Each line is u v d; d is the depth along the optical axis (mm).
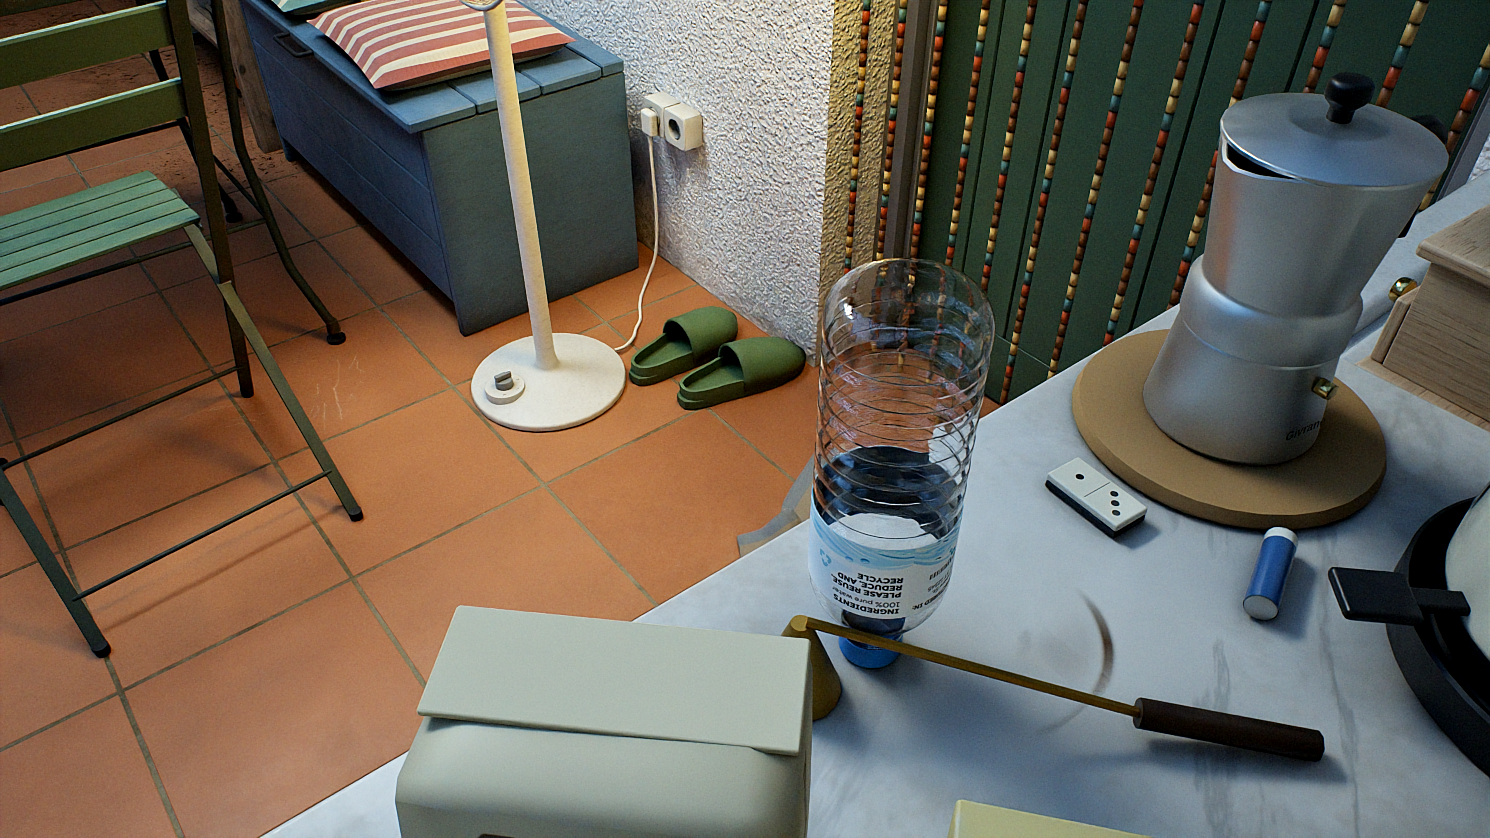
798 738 233
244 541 1682
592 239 2164
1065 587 482
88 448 1848
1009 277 1782
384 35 1904
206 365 2025
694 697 241
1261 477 522
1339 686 442
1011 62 1601
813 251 1872
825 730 426
